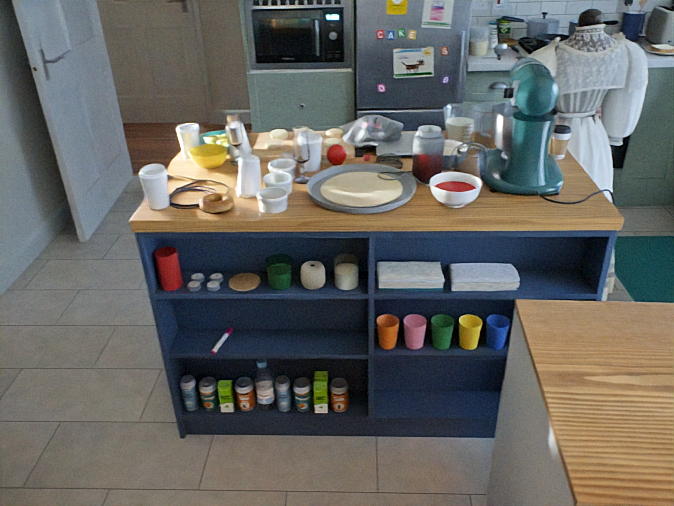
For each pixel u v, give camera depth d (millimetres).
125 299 3015
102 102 3864
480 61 3302
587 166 2576
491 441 2170
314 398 2114
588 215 1696
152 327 2809
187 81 5231
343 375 2215
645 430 1178
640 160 3549
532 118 1740
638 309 1516
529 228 1706
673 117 3414
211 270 2006
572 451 1138
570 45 2434
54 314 2920
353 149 2138
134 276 3199
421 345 2003
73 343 2722
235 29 4987
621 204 3756
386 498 1976
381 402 2187
